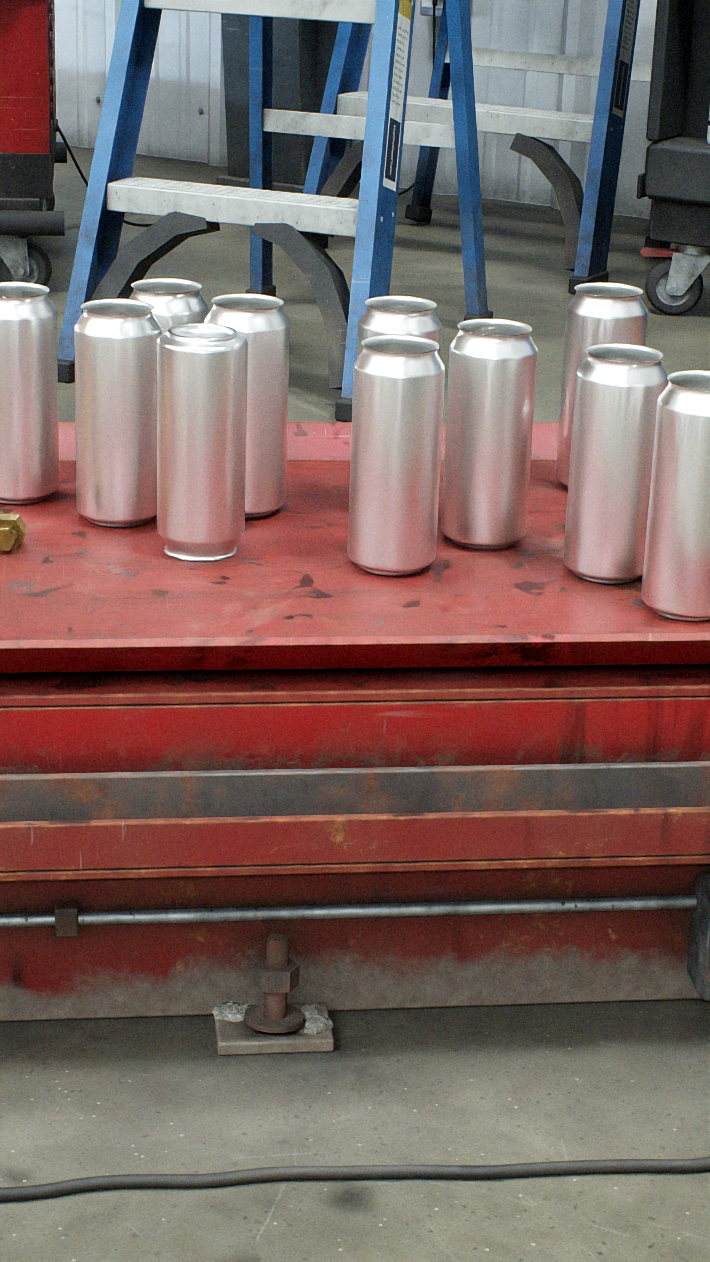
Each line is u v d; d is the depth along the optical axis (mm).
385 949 1523
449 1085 1454
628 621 1518
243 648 1392
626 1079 1469
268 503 1701
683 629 1507
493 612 1526
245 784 1408
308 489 1789
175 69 5184
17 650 1373
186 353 1546
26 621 1478
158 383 1575
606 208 3922
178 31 5149
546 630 1496
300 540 1662
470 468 1627
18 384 1679
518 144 3970
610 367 1534
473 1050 1497
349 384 3032
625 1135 1406
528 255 4243
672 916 1542
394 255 4196
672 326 3686
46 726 1400
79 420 1653
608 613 1532
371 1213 1318
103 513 1664
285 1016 1499
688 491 1482
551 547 1667
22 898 1475
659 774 1443
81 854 1367
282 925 1507
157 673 1434
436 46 4411
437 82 4423
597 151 3881
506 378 1600
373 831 1386
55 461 1725
